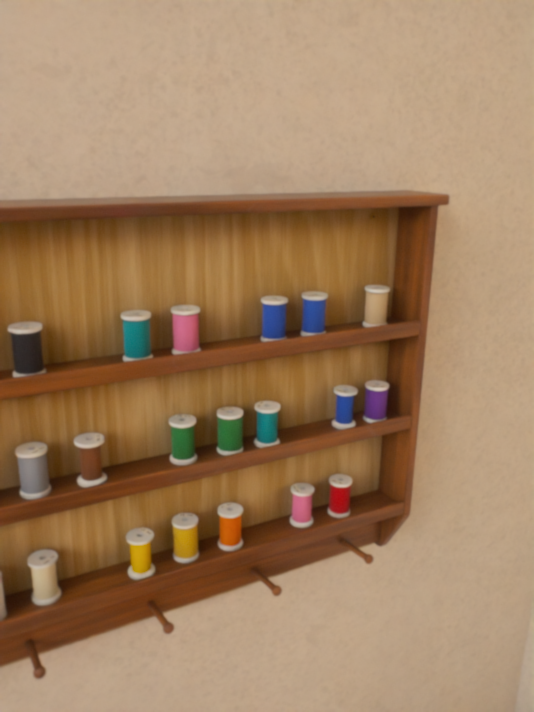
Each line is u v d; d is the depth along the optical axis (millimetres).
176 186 651
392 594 982
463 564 1046
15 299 598
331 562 901
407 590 996
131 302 652
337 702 989
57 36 564
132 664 786
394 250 793
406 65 740
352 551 845
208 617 822
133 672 790
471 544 1041
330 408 813
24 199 583
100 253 624
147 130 622
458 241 851
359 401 832
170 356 631
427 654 1065
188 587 768
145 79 608
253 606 854
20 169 579
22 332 573
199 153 653
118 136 611
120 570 715
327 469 838
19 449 620
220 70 640
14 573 671
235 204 610
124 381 671
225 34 633
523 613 1170
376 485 889
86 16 570
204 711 863
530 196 891
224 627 840
